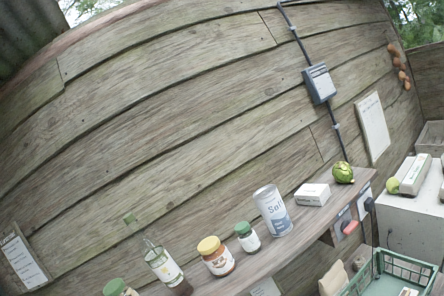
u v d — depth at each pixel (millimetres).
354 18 911
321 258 860
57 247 496
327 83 762
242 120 704
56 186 502
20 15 321
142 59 585
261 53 722
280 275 779
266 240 596
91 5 18609
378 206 852
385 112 1006
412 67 1142
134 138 588
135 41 567
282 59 749
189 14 621
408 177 758
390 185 811
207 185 665
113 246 569
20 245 412
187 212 653
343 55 863
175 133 627
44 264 469
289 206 707
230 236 705
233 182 701
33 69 445
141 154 594
